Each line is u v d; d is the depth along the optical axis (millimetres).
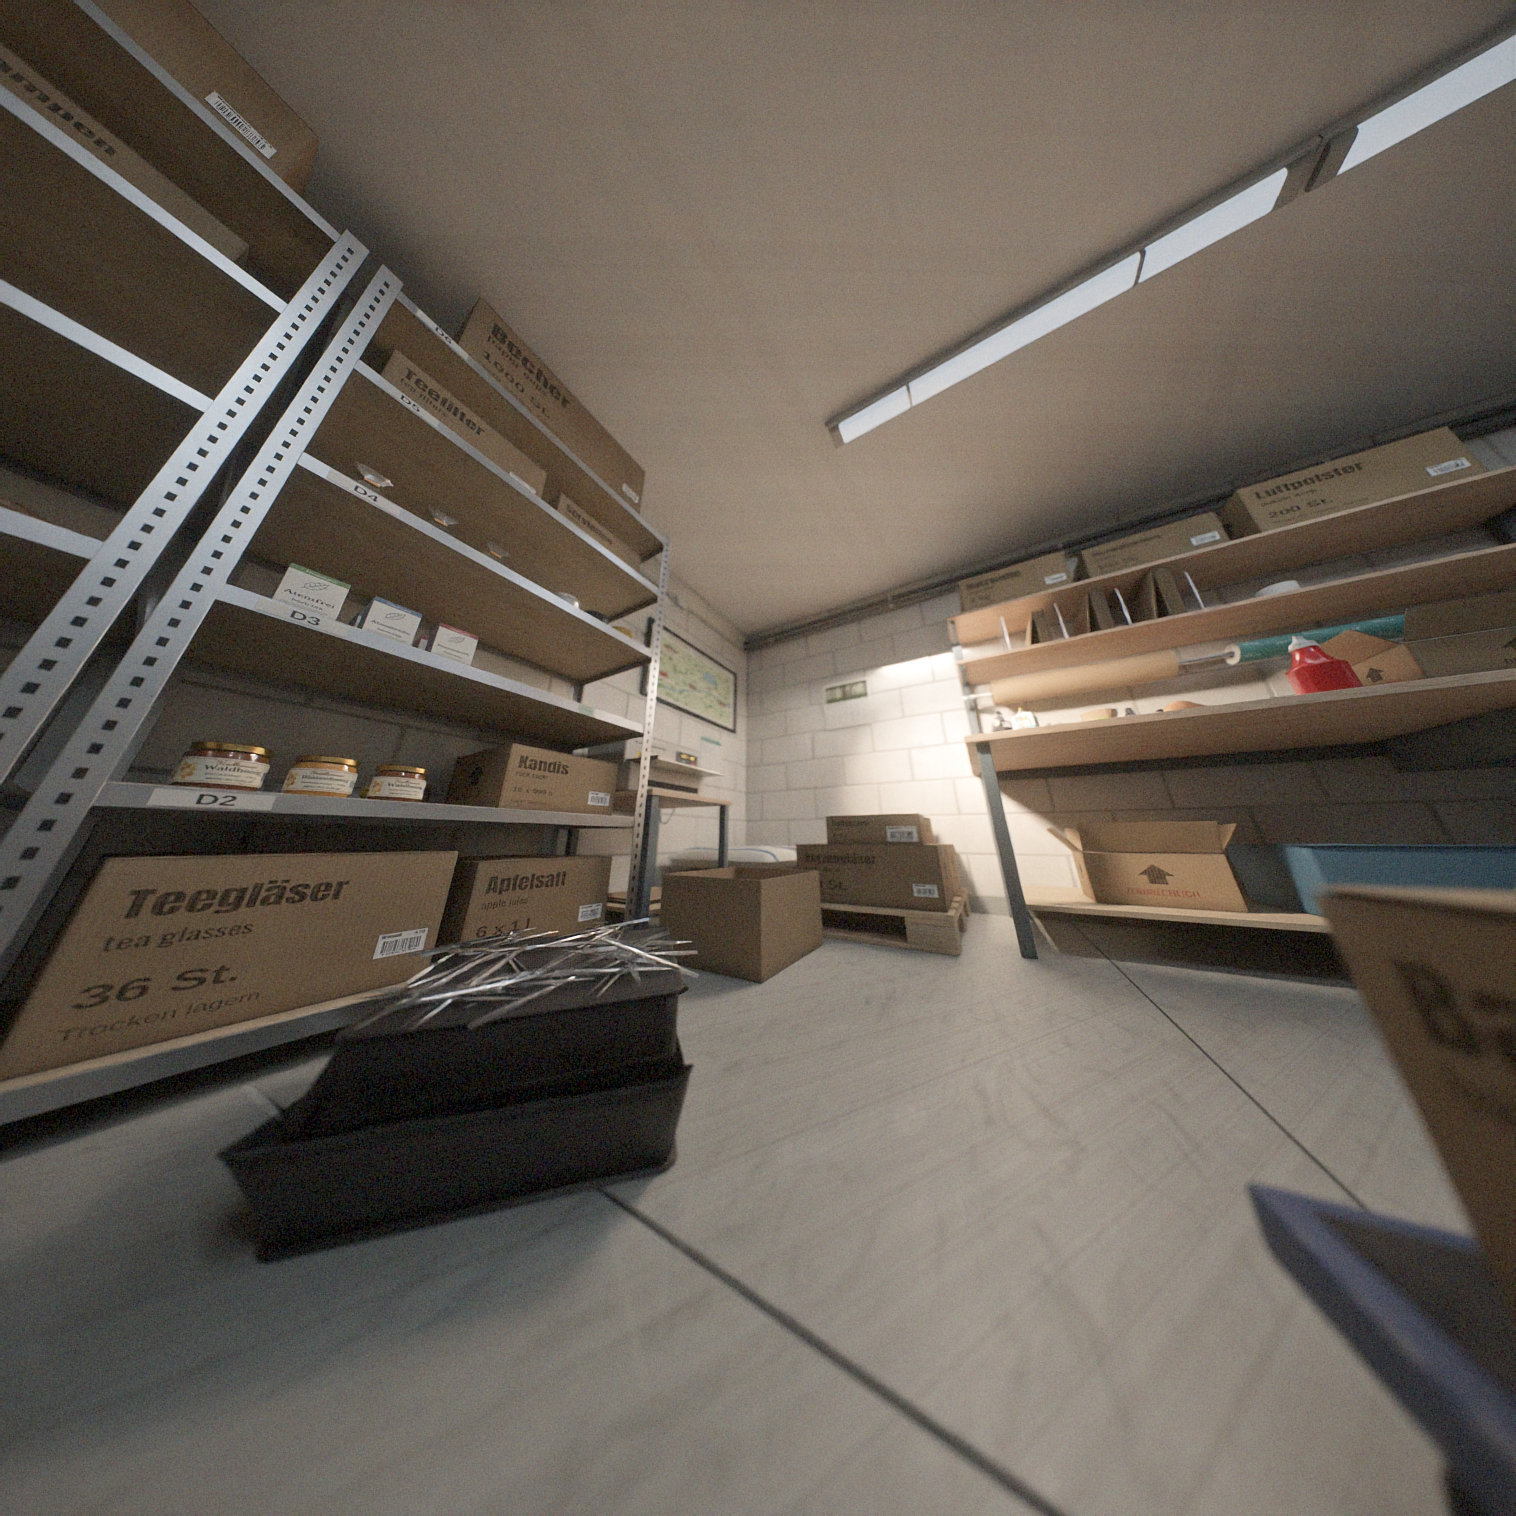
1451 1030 164
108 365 531
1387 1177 374
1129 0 737
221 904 527
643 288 1123
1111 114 852
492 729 1261
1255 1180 370
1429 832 1198
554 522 1123
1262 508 1398
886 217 994
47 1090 398
